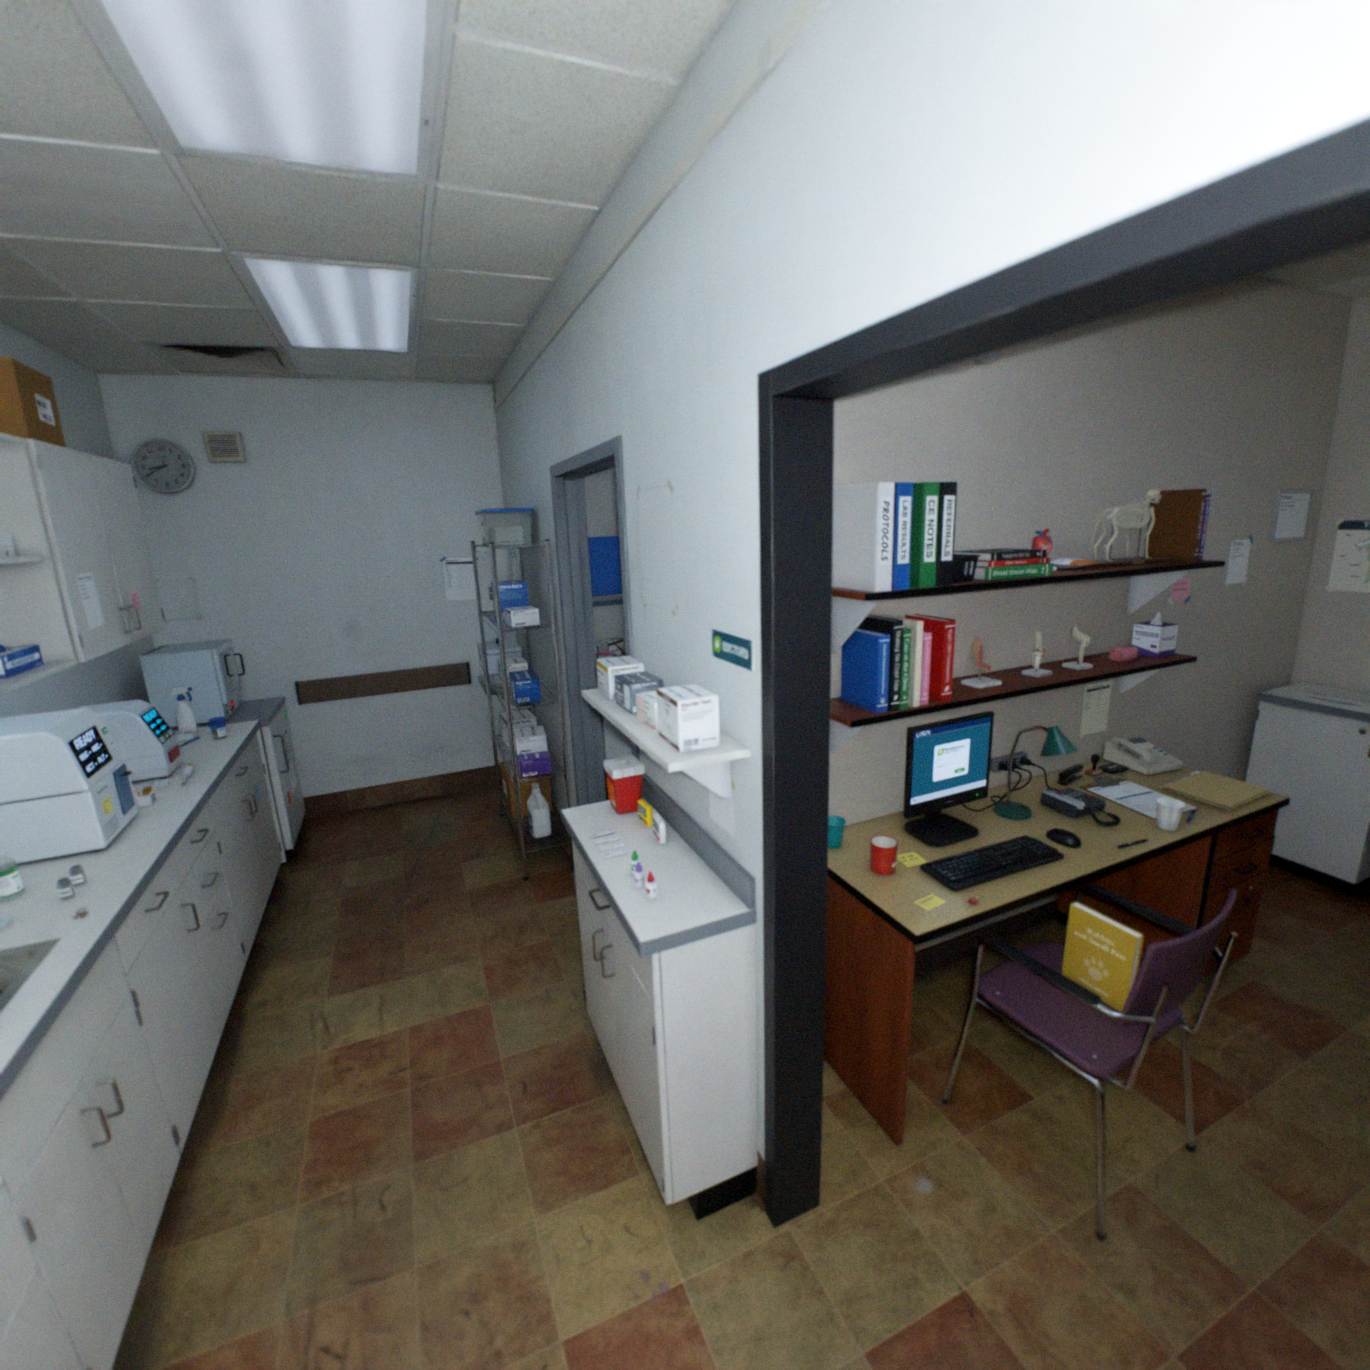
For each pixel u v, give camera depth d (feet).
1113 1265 5.053
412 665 14.298
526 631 13.293
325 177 5.463
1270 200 1.638
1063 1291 4.900
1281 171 1.607
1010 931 9.202
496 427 13.978
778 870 4.707
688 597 5.588
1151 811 7.530
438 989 8.617
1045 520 7.881
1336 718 9.428
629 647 7.152
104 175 5.185
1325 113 1.537
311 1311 4.958
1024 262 2.308
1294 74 1.578
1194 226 1.806
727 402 4.531
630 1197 5.807
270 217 6.097
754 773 4.865
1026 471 7.602
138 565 9.277
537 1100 6.864
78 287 7.411
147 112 4.415
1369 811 9.188
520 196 6.008
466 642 14.655
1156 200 1.919
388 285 7.953
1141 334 7.922
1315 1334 4.488
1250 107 1.672
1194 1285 4.869
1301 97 1.573
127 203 5.652
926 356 3.073
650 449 5.964
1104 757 9.176
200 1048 6.793
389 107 4.574
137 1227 4.987
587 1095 6.907
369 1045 7.683
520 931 9.825
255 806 9.931
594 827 6.608
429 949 9.464
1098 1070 5.203
